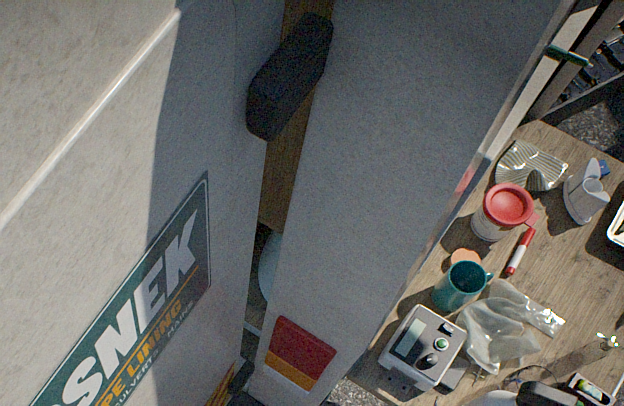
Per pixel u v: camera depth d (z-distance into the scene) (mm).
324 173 541
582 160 1239
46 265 284
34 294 290
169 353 606
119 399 533
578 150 1246
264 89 384
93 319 375
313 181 562
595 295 1153
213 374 975
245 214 574
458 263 1081
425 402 1104
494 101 372
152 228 376
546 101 1235
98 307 371
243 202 543
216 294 643
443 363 1058
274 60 389
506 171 1223
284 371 1116
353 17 383
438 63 373
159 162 330
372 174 501
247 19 334
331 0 488
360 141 476
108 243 331
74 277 318
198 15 277
